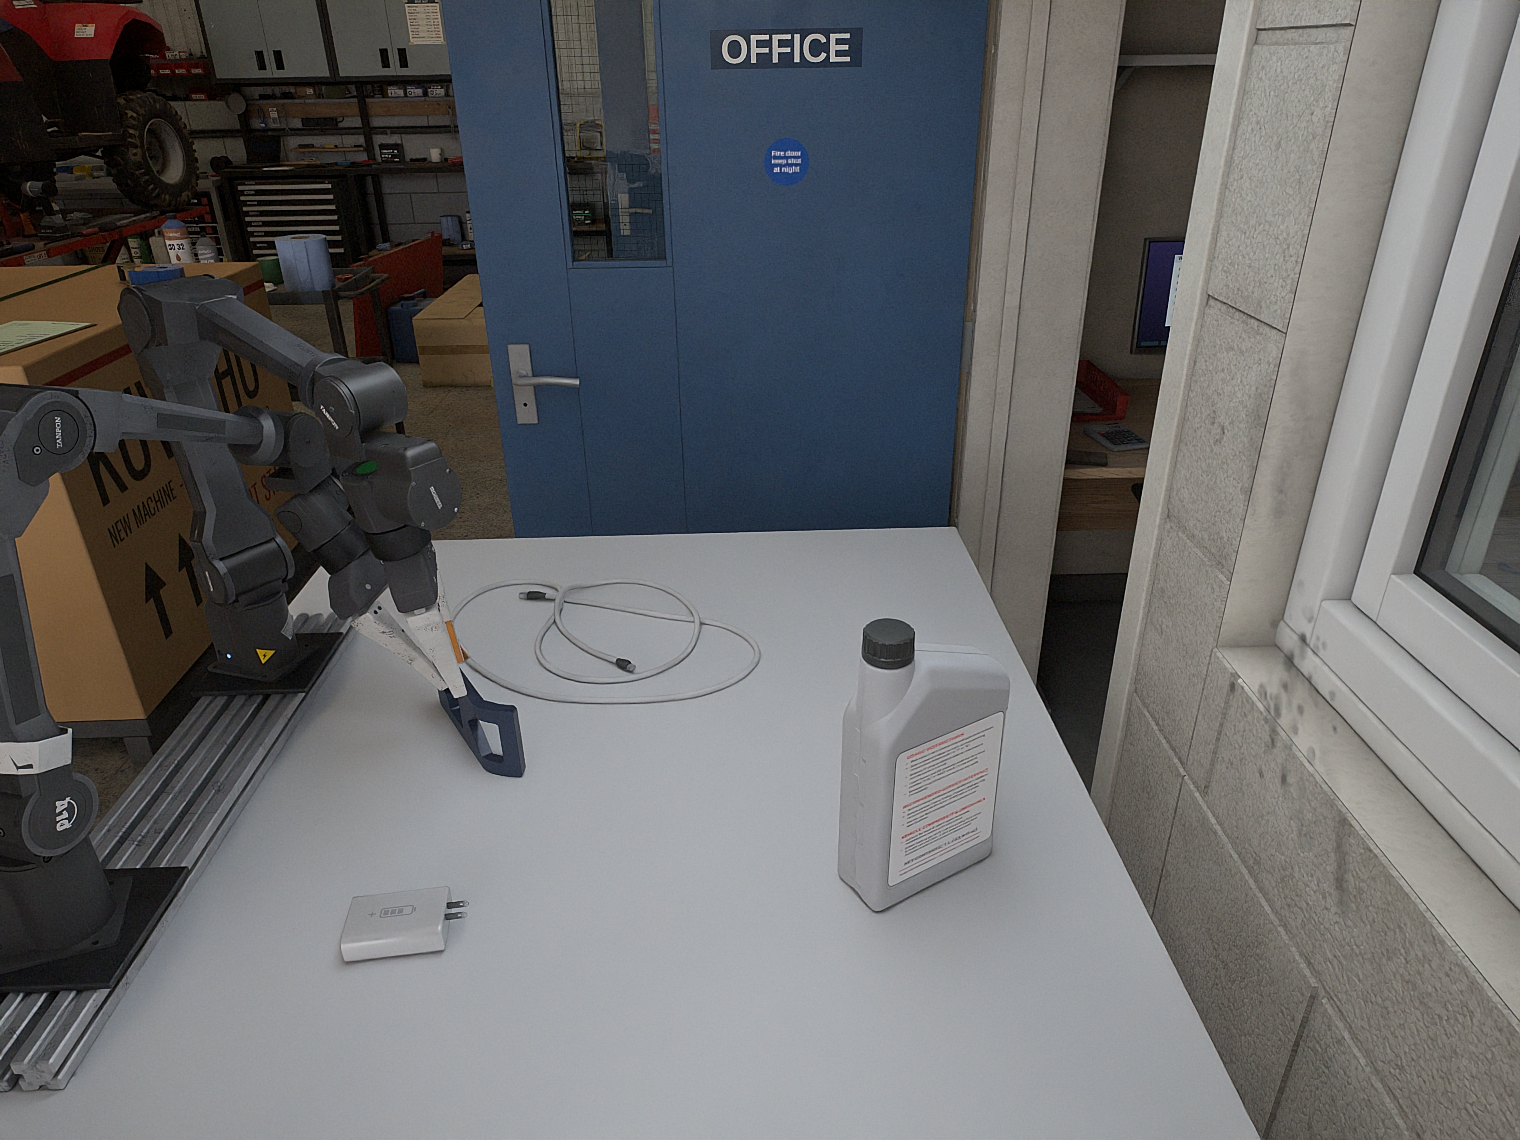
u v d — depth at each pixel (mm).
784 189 1831
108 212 5786
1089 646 2997
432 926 831
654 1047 755
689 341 1958
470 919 871
